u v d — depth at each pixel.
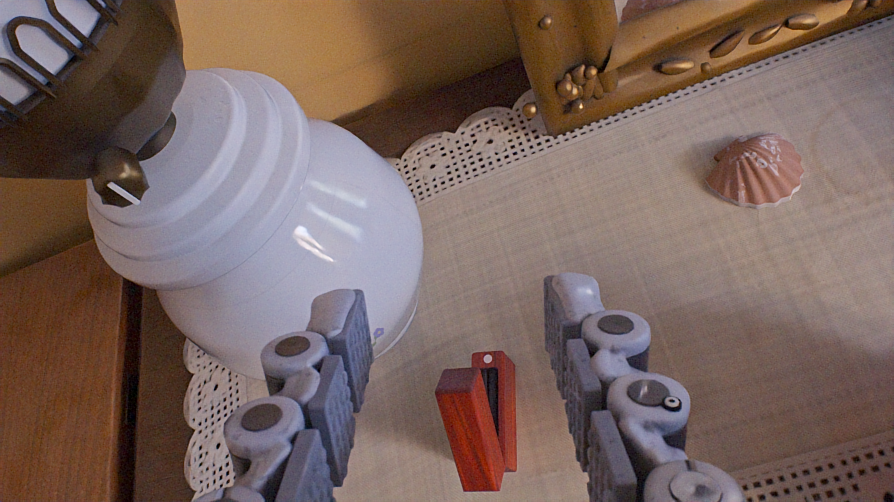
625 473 0.103
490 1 0.478
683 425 0.116
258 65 0.487
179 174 0.261
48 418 0.502
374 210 0.323
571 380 0.135
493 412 0.357
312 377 0.133
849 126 0.387
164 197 0.259
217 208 0.262
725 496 0.096
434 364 0.408
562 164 0.441
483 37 0.507
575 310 0.148
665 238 0.395
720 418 0.341
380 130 0.511
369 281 0.322
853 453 0.314
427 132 0.495
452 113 0.495
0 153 0.203
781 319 0.353
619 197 0.417
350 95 0.533
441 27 0.490
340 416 0.134
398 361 0.417
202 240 0.266
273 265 0.295
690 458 0.338
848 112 0.391
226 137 0.264
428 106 0.506
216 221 0.262
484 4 0.479
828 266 0.356
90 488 0.460
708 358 0.356
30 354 0.539
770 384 0.340
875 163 0.372
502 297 0.413
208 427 0.442
